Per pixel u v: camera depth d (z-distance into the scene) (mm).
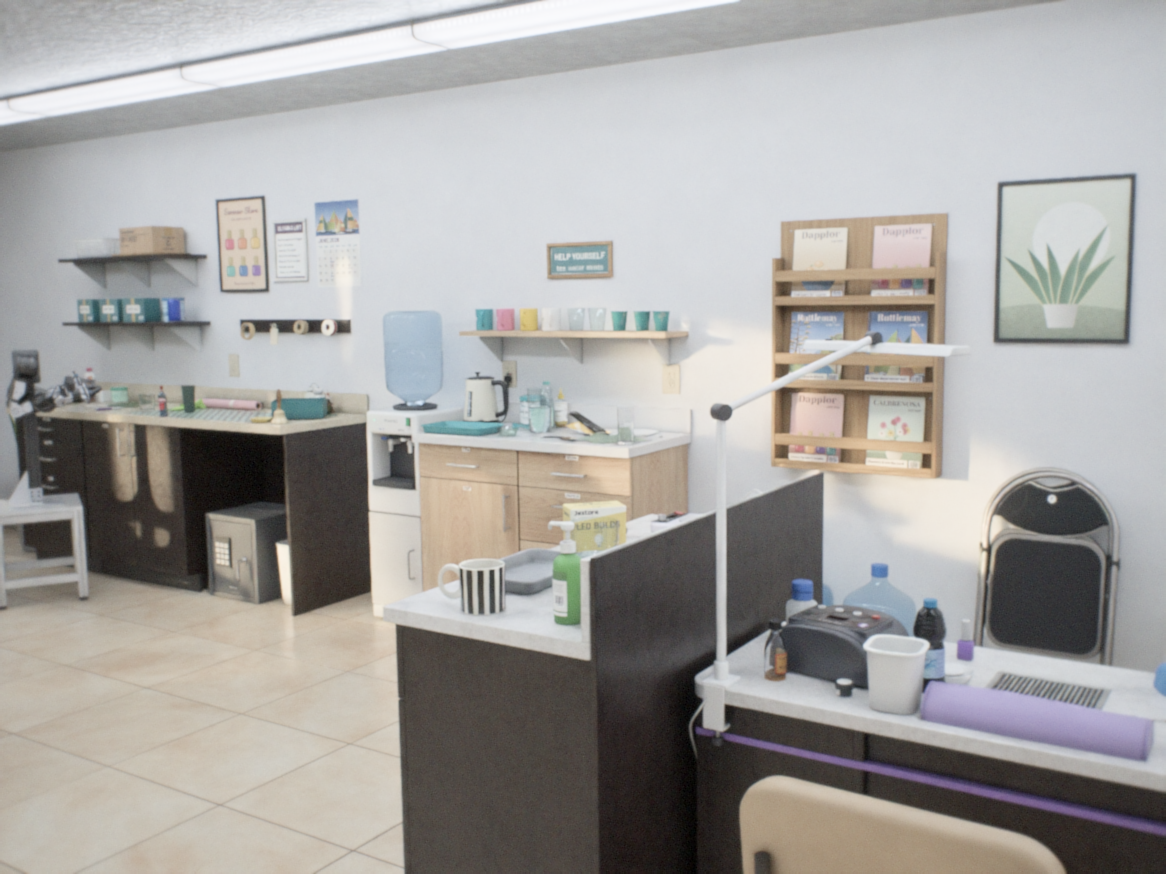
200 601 5618
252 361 6080
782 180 4357
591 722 1909
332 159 5611
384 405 5597
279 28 3977
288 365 5934
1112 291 3768
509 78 4957
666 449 4528
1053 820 1809
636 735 2005
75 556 6006
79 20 3821
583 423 4684
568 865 1968
